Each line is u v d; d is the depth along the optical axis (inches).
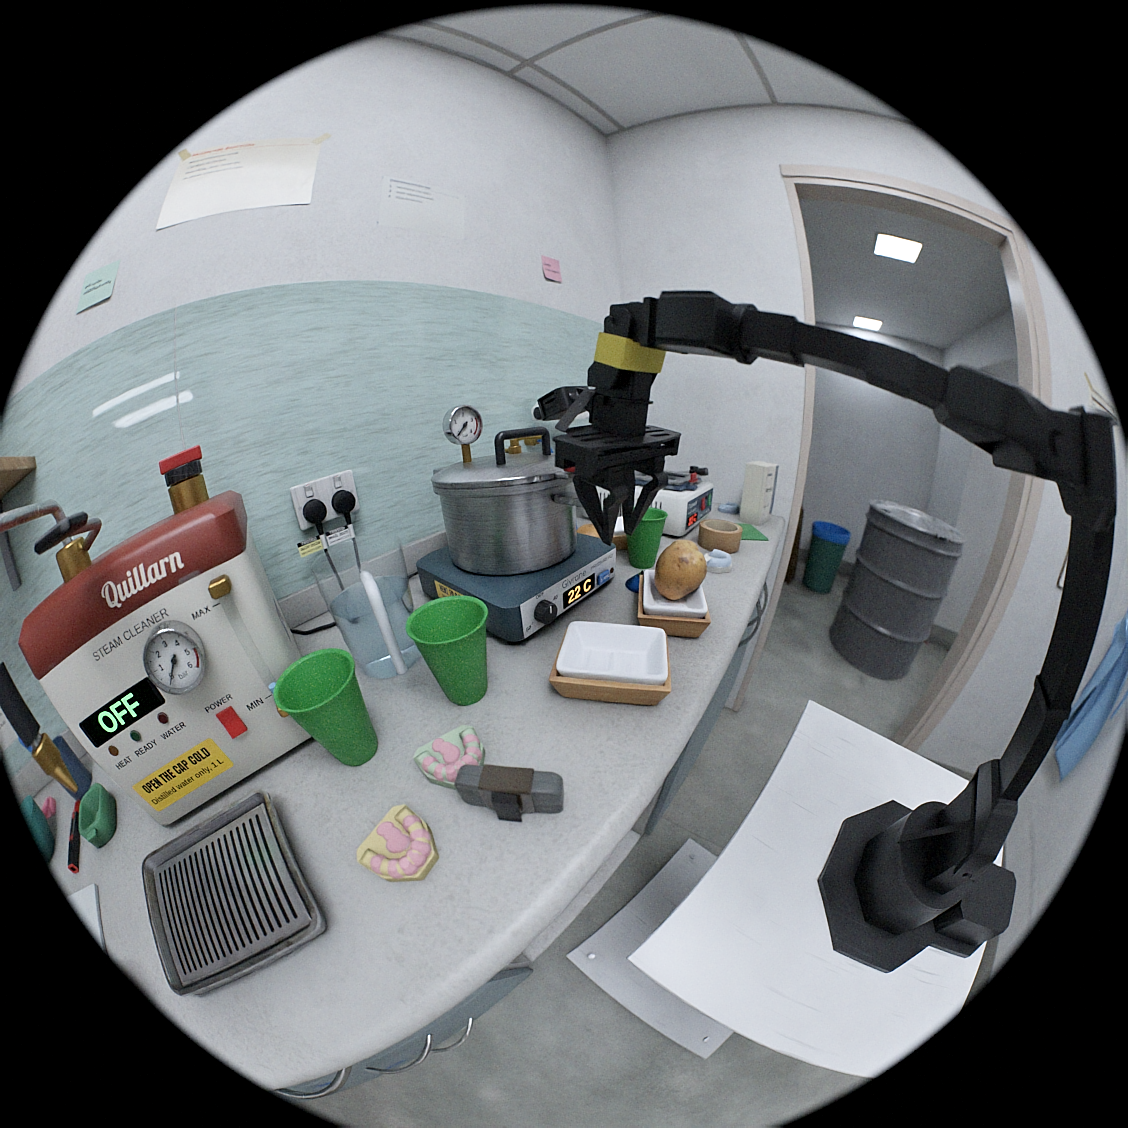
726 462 38.43
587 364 35.33
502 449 16.01
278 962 3.19
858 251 22.93
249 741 8.70
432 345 21.25
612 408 10.82
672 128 14.64
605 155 22.01
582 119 15.73
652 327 7.90
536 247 23.80
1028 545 12.37
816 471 87.31
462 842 8.42
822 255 29.67
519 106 10.76
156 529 5.31
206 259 5.70
